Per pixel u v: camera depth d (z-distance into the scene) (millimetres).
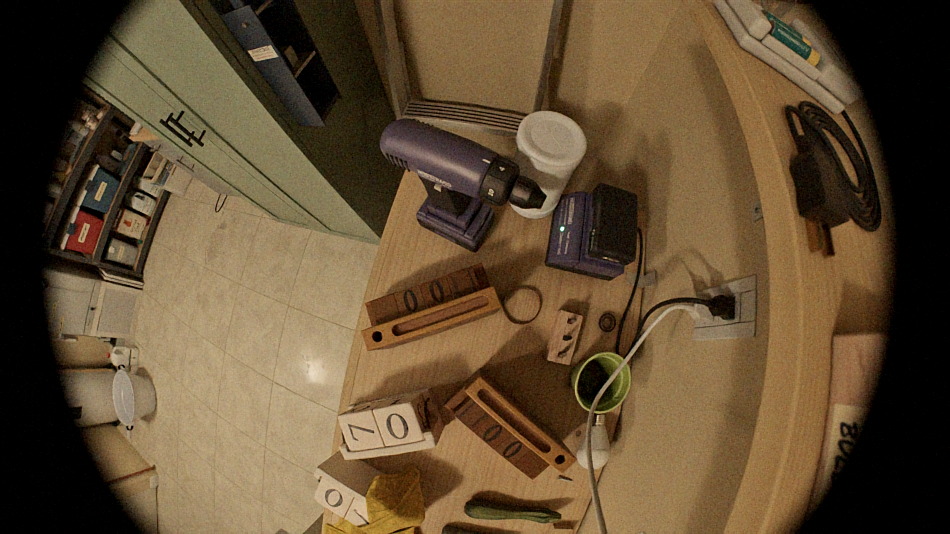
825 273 66
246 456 1162
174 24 204
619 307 486
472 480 414
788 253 74
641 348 455
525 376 463
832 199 58
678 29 382
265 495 1094
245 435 1201
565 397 450
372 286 509
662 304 310
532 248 519
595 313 485
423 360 475
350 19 561
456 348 479
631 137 671
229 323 1386
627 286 495
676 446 264
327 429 1234
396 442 351
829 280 65
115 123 1118
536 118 338
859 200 71
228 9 246
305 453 1191
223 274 1470
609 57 584
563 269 492
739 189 259
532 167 347
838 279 64
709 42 124
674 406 305
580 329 479
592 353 467
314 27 460
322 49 522
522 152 338
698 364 286
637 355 462
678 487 222
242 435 1200
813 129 85
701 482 193
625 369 384
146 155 1527
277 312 1401
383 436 354
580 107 804
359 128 834
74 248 856
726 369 231
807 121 82
